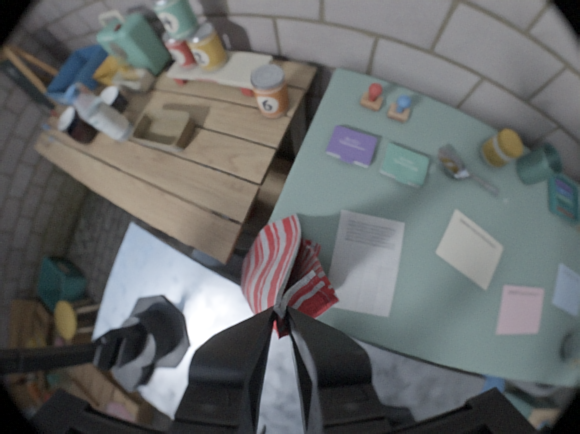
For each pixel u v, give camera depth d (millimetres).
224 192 431
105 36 376
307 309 137
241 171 437
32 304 900
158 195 447
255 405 71
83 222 1272
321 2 319
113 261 1177
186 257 492
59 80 568
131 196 456
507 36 207
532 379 255
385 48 366
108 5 391
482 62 280
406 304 334
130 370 390
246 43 485
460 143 384
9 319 770
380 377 392
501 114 353
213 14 411
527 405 563
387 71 420
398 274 347
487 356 290
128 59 463
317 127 420
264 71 369
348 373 55
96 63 541
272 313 116
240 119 466
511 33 198
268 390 409
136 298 481
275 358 424
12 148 684
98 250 1207
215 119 474
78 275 1130
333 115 423
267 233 378
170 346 427
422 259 347
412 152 372
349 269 356
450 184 369
